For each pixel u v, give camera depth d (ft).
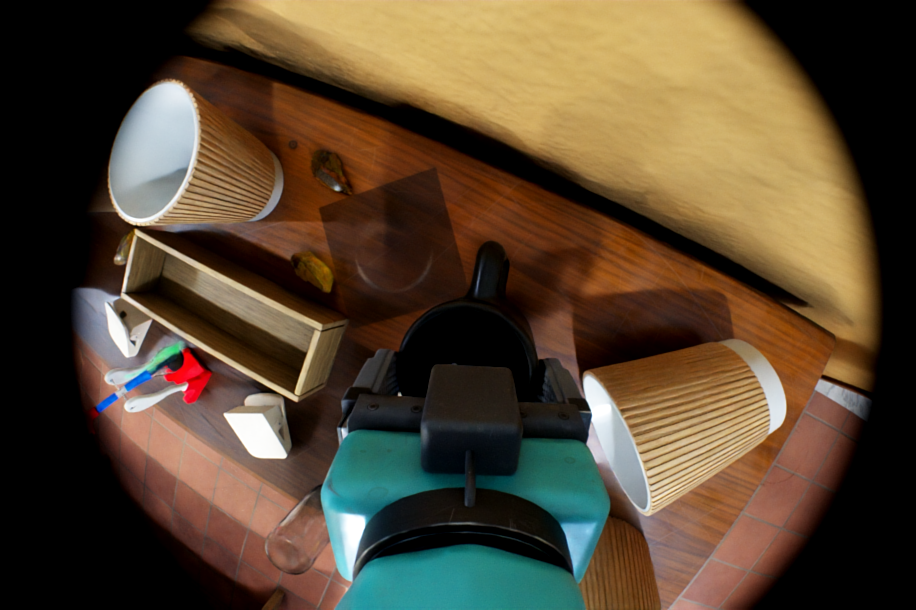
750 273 1.017
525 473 0.380
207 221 0.843
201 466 4.358
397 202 0.982
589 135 0.695
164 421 4.380
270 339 1.047
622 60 0.433
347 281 1.021
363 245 1.005
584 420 0.523
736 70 0.347
